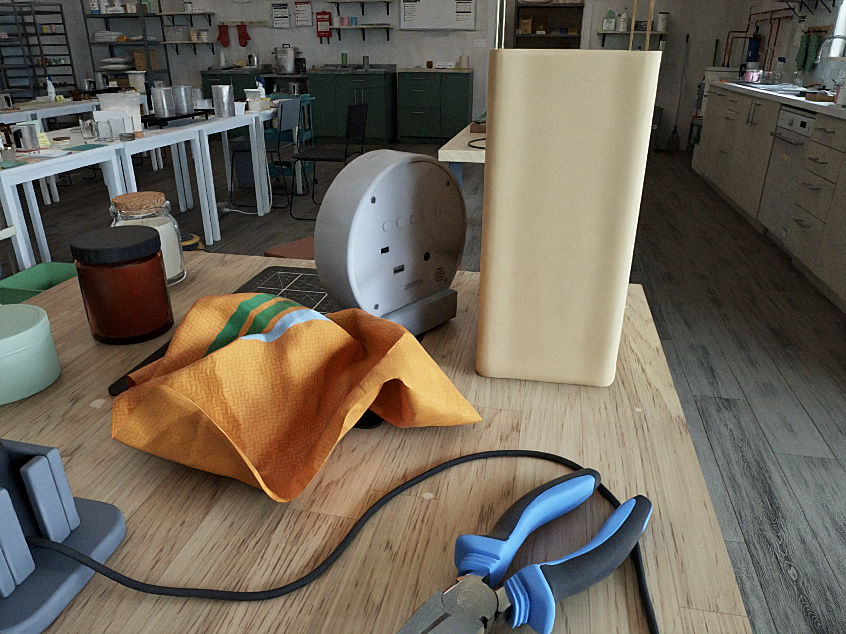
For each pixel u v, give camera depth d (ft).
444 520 1.112
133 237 1.726
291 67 25.644
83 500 1.096
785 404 7.066
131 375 1.316
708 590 0.962
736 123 15.402
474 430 1.374
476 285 2.204
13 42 25.640
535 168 1.358
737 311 9.579
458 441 1.335
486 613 0.849
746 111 14.649
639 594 0.957
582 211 1.378
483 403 1.477
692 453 1.293
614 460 1.273
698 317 9.362
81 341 1.782
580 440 1.338
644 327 1.877
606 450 1.304
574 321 1.489
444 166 1.729
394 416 1.357
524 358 1.554
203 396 1.226
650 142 23.841
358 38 25.744
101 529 1.030
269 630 0.897
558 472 1.237
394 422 1.357
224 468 1.174
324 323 1.350
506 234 1.429
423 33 25.127
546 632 0.865
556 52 1.253
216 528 1.090
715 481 5.810
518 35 29.774
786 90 14.586
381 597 0.954
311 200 16.409
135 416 1.150
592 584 0.935
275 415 1.245
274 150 15.069
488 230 1.433
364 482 1.209
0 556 0.875
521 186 1.380
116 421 1.226
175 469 1.242
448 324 1.896
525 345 1.539
